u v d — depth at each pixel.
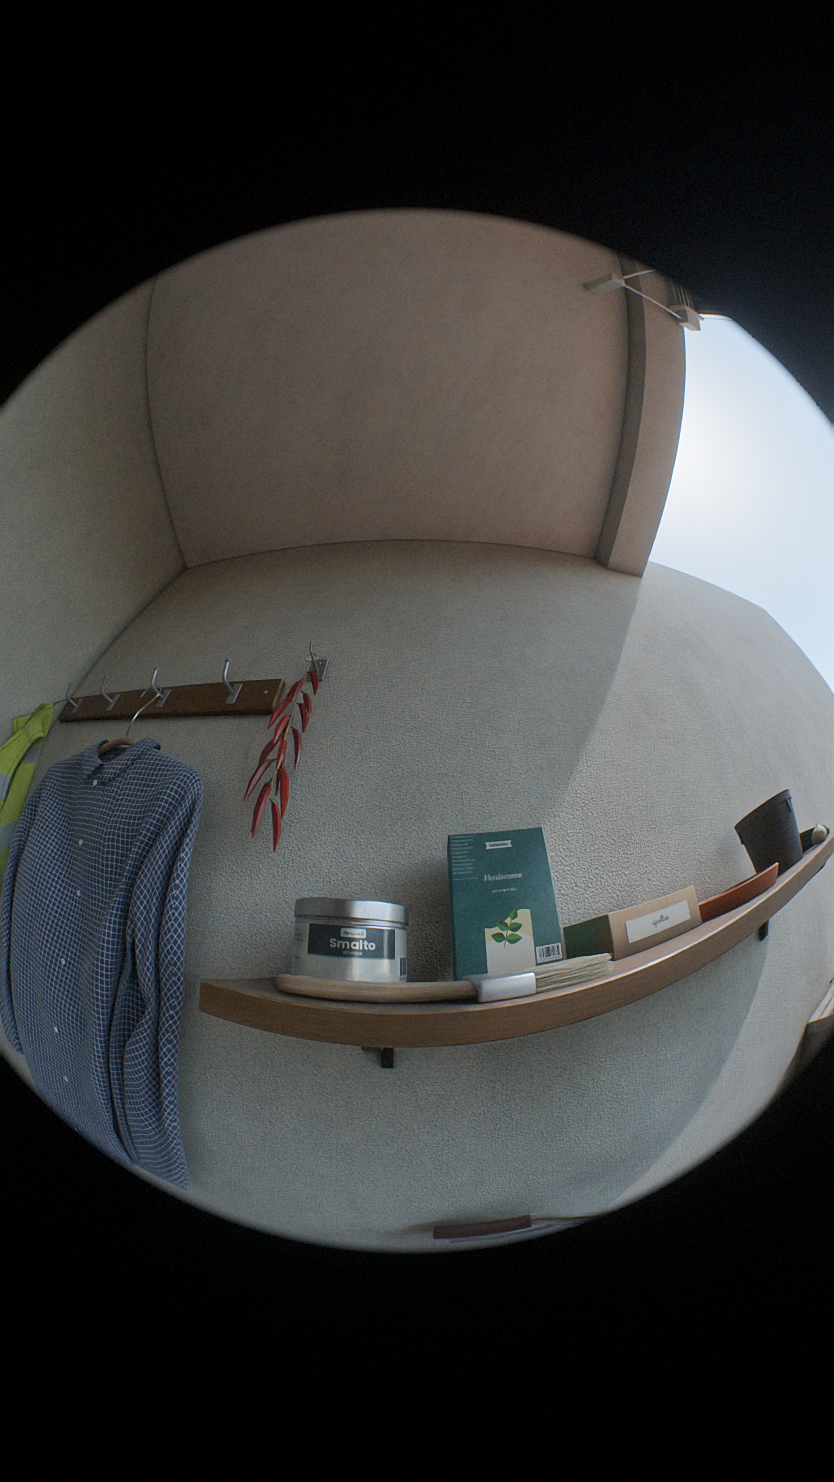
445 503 0.983
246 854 0.357
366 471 0.883
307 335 0.427
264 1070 0.185
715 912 0.191
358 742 0.474
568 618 0.725
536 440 0.759
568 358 0.460
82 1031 0.105
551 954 0.224
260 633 0.676
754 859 0.246
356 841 0.376
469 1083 0.188
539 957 0.224
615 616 0.758
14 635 0.328
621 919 0.207
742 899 0.168
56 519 0.353
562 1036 0.213
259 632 0.679
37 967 0.124
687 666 0.629
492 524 1.039
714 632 0.790
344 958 0.178
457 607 0.734
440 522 1.043
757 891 0.158
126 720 0.506
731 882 0.289
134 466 0.576
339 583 0.831
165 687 0.540
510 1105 0.161
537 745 0.469
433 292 0.298
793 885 0.117
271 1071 0.186
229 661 0.489
